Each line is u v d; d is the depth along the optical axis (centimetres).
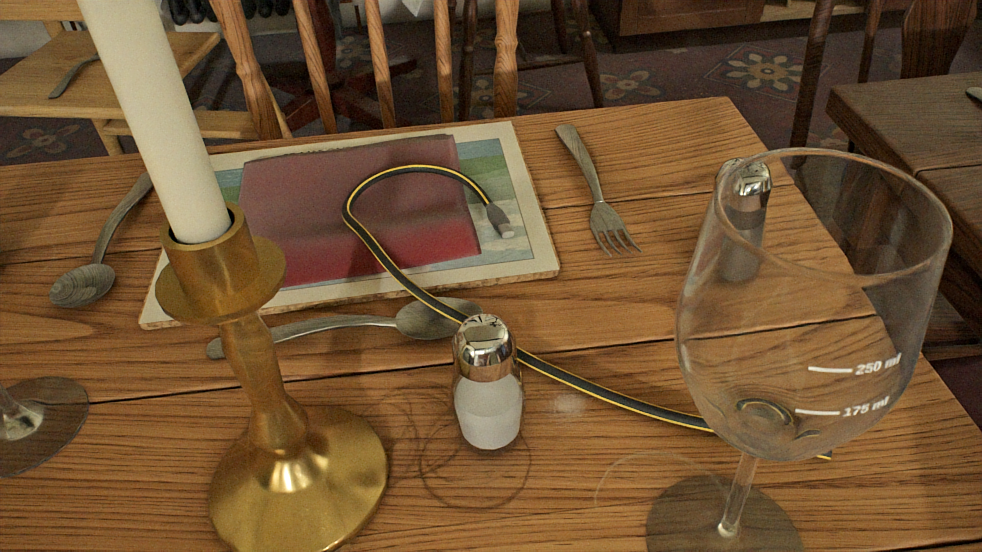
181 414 43.2
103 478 40.1
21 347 48.3
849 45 241.4
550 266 50.8
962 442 38.9
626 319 47.2
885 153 62.1
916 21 100.9
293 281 50.0
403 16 274.9
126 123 156.2
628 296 48.9
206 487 39.3
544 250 52.2
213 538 37.0
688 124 65.4
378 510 37.7
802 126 106.4
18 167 65.9
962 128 62.5
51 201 61.4
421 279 50.5
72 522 38.1
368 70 230.3
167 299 28.4
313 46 94.1
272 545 35.5
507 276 50.3
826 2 97.2
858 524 35.7
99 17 21.5
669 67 236.2
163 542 37.0
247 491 37.0
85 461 41.0
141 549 36.7
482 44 257.4
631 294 49.0
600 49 249.2
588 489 38.0
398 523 37.1
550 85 231.1
